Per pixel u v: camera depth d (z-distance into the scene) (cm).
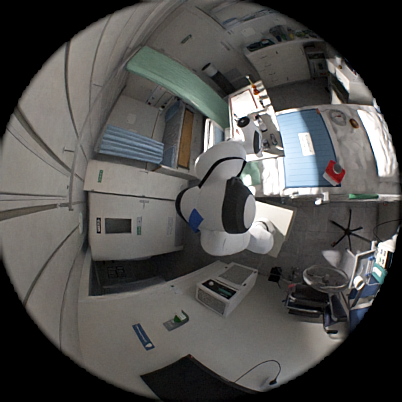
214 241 27.2
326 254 71.5
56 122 21.3
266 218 71.4
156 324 53.2
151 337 39.3
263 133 66.0
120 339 28.0
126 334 34.7
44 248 21.7
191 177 240.0
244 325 53.1
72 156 59.8
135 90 175.0
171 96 195.1
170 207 236.5
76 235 87.4
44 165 21.7
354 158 28.1
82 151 87.5
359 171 25.6
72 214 77.7
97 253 132.7
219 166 24.0
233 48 77.4
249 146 43.6
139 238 188.6
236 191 20.4
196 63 120.8
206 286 88.8
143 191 191.0
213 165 23.6
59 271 31.2
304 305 42.6
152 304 75.8
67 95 19.0
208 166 24.6
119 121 189.3
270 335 35.1
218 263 178.0
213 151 25.0
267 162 87.9
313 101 75.2
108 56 24.8
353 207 51.0
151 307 71.6
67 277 39.9
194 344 38.3
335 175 38.1
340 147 37.6
